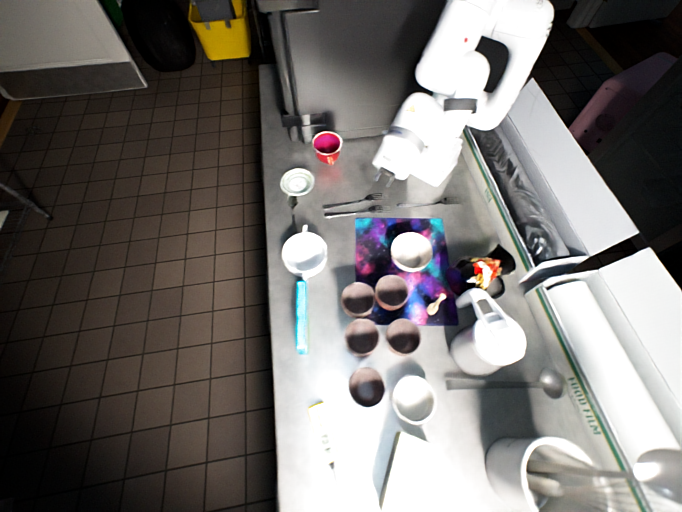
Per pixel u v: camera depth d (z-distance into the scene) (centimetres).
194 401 151.1
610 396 64.5
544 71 266.4
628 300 68.4
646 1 282.7
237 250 188.7
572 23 293.2
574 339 70.9
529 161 91.3
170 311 171.6
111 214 200.9
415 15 76.9
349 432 68.5
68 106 247.6
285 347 76.8
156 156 223.6
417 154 63.5
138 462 140.2
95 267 183.9
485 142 96.8
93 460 140.8
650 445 59.6
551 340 74.8
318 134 99.7
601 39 286.5
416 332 73.1
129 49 282.3
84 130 235.6
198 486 136.1
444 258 87.4
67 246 190.3
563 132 82.5
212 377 156.0
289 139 109.0
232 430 145.5
